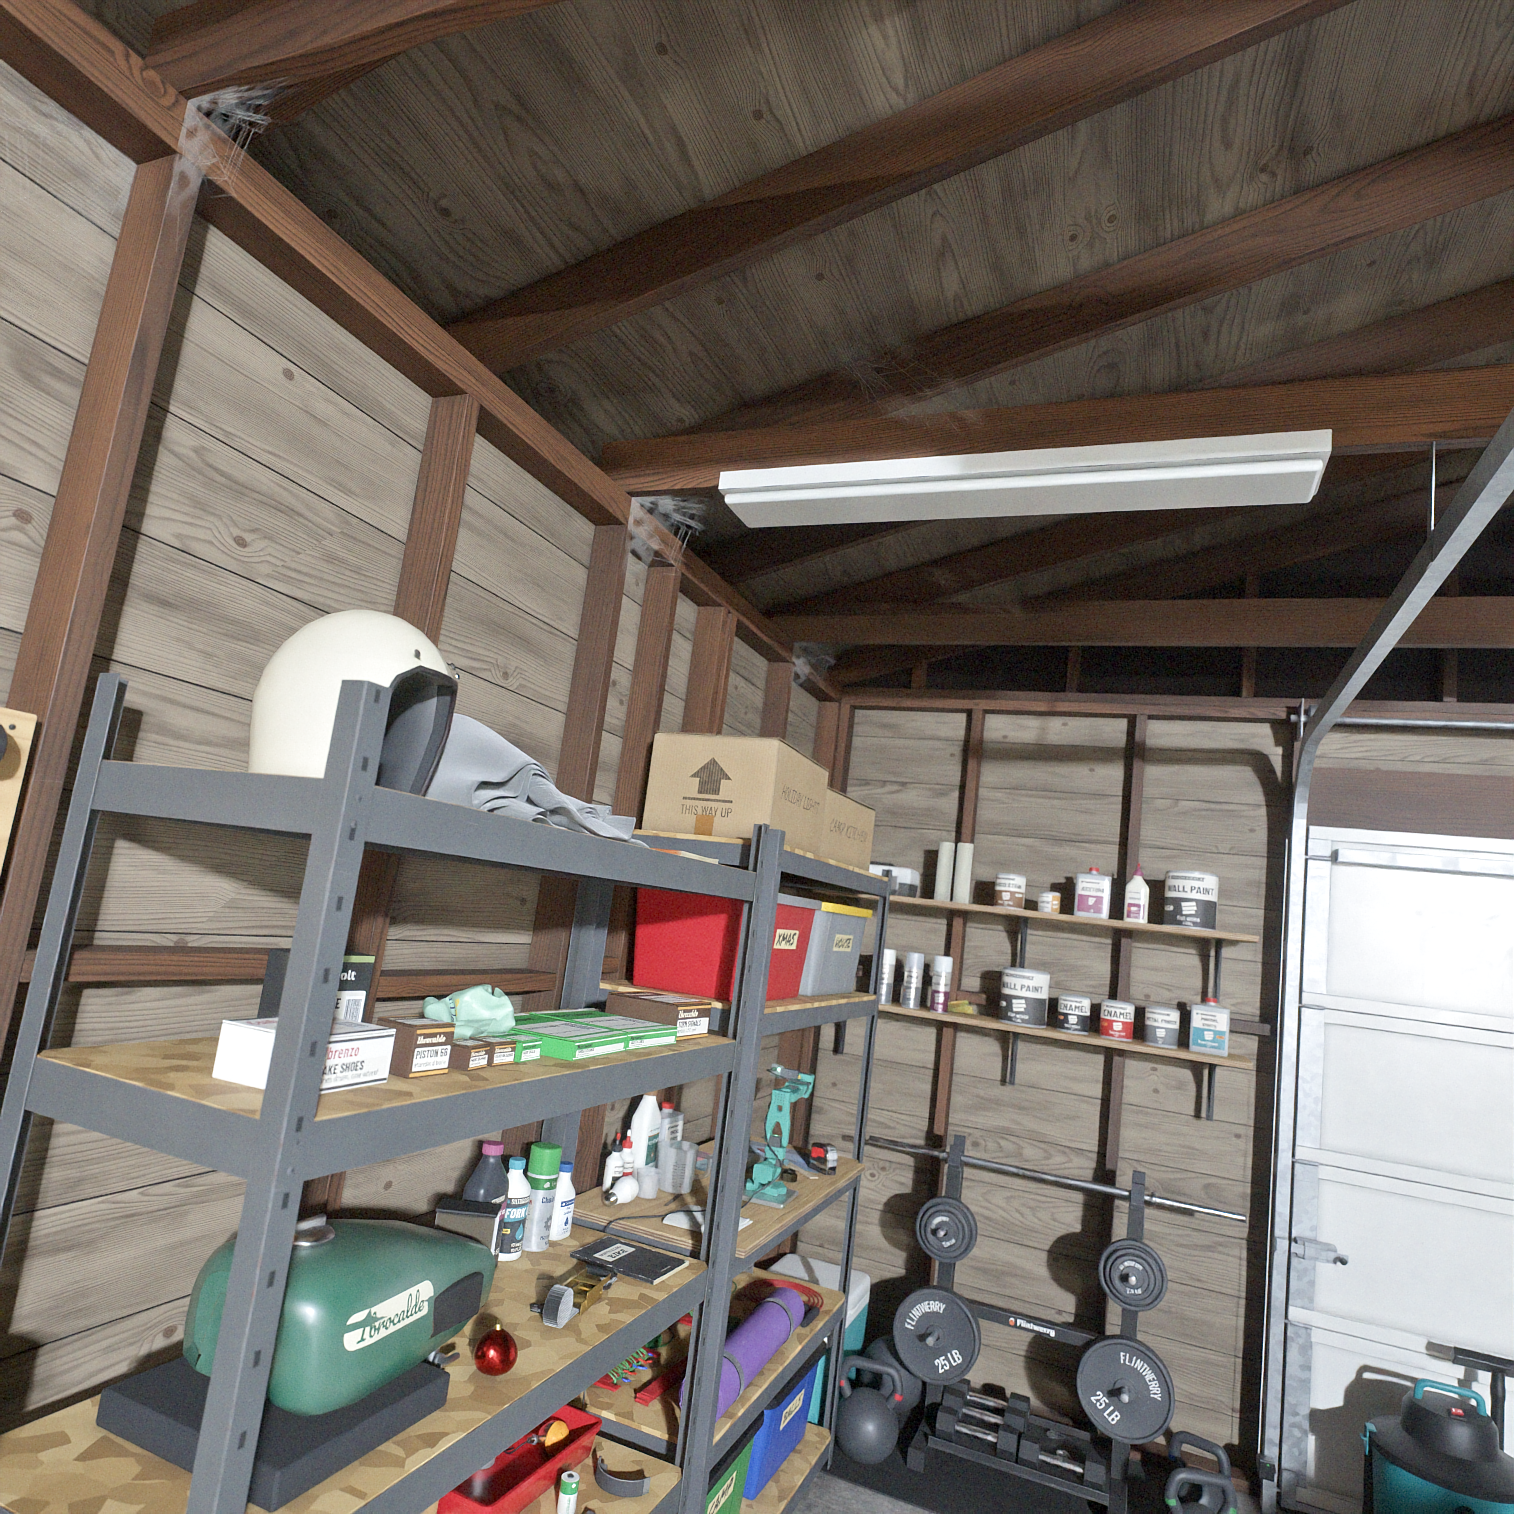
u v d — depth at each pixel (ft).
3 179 3.896
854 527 9.569
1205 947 11.415
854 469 6.857
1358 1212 10.106
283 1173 3.227
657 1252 6.643
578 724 7.718
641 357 7.232
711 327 7.029
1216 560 12.024
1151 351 8.053
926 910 12.739
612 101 5.226
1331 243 6.404
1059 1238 11.449
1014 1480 9.785
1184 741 11.909
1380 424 5.825
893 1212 12.215
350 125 5.142
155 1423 3.826
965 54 5.254
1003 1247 11.661
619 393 7.598
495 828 4.169
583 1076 4.941
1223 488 6.118
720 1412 6.961
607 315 6.097
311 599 5.420
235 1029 3.787
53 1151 4.301
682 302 6.746
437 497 6.019
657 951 7.790
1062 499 6.544
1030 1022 11.087
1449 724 10.422
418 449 6.113
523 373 7.215
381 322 5.403
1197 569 12.091
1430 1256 9.814
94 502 4.033
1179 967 11.482
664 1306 5.957
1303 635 9.415
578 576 7.834
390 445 5.893
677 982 7.700
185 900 4.820
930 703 12.922
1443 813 10.508
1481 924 10.150
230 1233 5.172
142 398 4.178
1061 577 12.359
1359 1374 9.861
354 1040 3.887
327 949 3.345
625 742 8.601
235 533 4.957
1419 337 7.930
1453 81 5.870
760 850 6.938
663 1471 6.398
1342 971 10.546
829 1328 9.358
